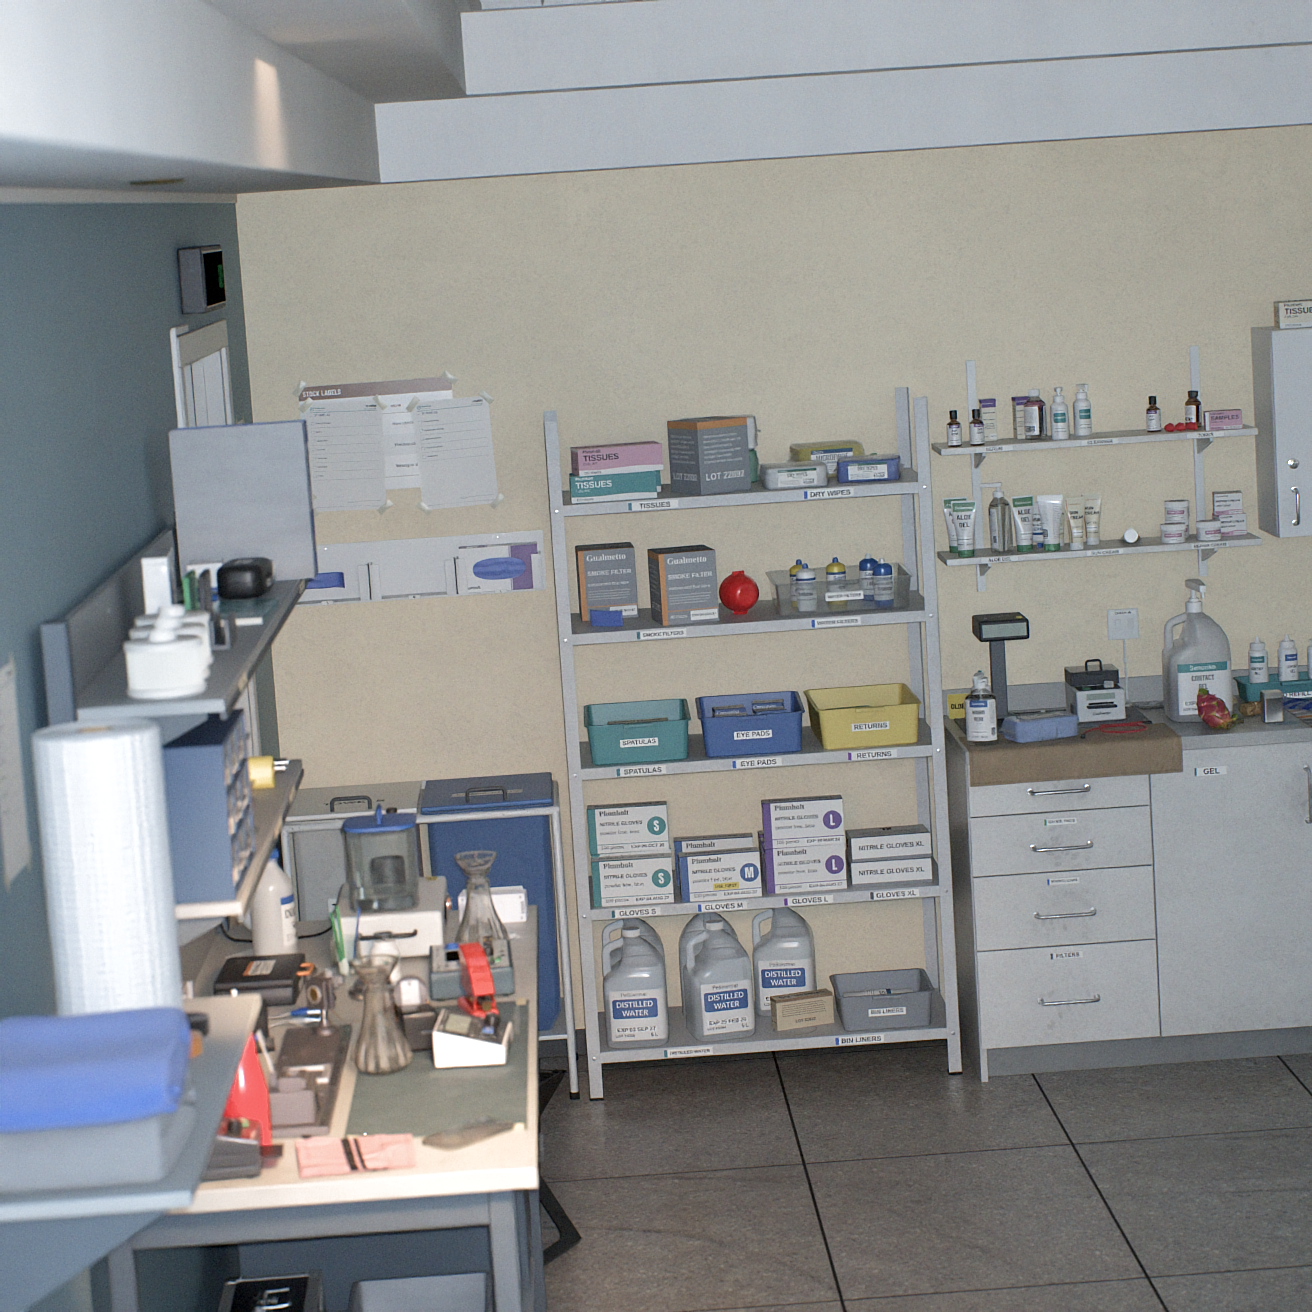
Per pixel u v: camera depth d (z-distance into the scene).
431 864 8.598
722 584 8.636
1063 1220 7.401
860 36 8.021
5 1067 4.008
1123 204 8.839
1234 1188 7.551
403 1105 5.418
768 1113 8.410
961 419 8.904
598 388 8.856
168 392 6.927
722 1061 8.943
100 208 6.050
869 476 8.514
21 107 2.534
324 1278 6.494
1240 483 8.957
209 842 5.012
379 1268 6.495
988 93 8.290
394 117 8.243
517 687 8.962
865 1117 8.318
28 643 4.911
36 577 5.028
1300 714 8.629
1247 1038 8.633
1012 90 8.291
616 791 9.012
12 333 4.958
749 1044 8.631
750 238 8.815
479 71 7.999
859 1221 7.488
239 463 6.515
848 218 8.817
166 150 3.512
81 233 5.777
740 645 8.968
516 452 8.872
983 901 8.483
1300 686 8.846
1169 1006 8.541
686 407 8.872
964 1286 7.004
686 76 8.019
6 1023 4.171
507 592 8.839
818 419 8.890
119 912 4.305
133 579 5.881
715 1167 7.974
